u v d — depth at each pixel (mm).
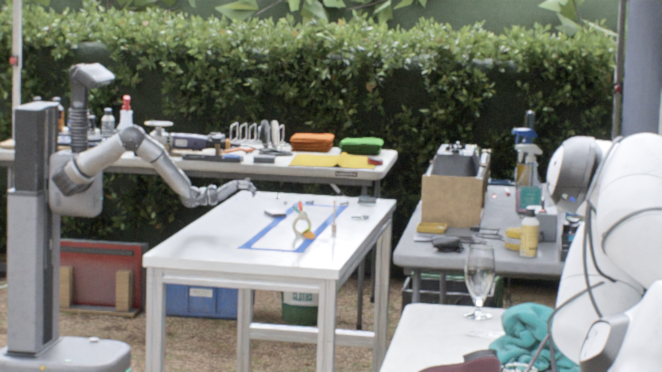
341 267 4891
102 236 8537
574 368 3730
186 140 7282
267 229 5465
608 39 8589
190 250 5044
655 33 5724
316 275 4850
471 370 3402
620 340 1755
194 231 5379
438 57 8117
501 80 8144
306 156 7429
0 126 8450
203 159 7156
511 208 6143
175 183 5444
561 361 3744
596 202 2114
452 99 8190
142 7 13237
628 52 7383
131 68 8387
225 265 4892
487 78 8152
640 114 6301
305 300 7274
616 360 1751
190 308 7363
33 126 5534
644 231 1930
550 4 12783
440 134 8197
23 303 5616
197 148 7289
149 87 8389
